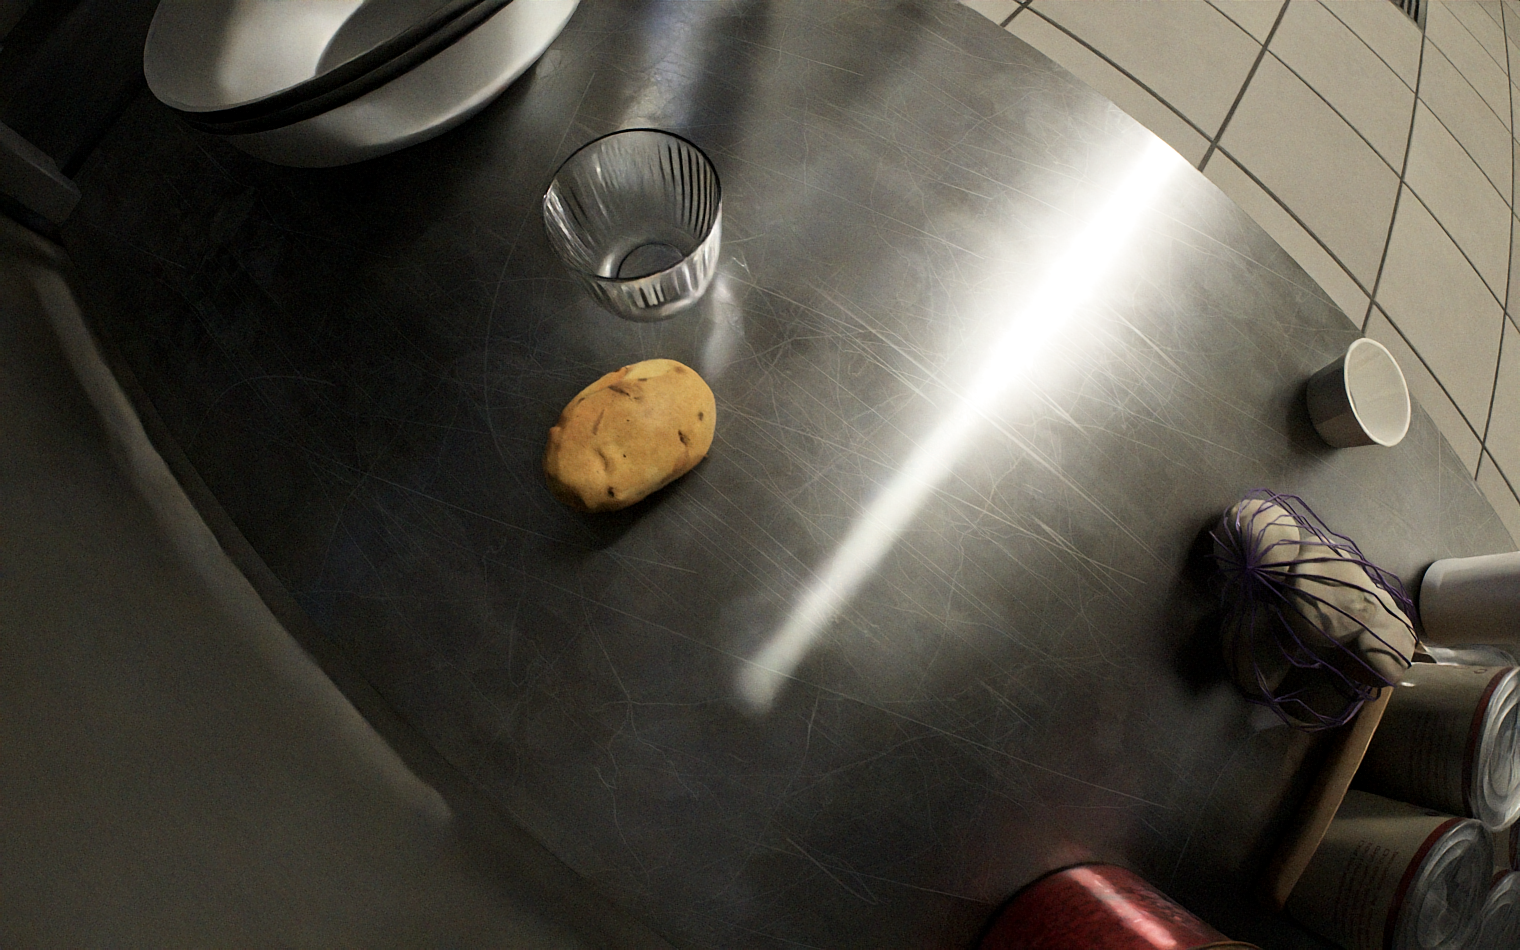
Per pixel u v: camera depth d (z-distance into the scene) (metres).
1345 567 0.272
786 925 0.326
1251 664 0.311
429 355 0.370
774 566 0.355
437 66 0.279
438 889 0.289
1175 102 0.682
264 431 0.363
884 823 0.335
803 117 0.396
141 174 0.396
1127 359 0.375
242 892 0.188
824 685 0.346
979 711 0.345
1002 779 0.339
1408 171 0.688
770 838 0.334
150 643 0.255
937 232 0.384
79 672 0.195
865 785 0.338
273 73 0.350
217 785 0.225
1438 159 0.699
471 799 0.395
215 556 0.376
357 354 0.371
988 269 0.381
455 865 0.319
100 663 0.211
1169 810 0.335
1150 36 0.699
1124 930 0.247
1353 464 0.368
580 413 0.309
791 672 0.347
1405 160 0.694
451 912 0.280
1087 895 0.291
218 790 0.223
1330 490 0.365
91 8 0.444
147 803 0.181
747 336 0.373
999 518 0.360
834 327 0.374
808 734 0.342
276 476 0.359
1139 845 0.332
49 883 0.114
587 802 0.335
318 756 0.307
